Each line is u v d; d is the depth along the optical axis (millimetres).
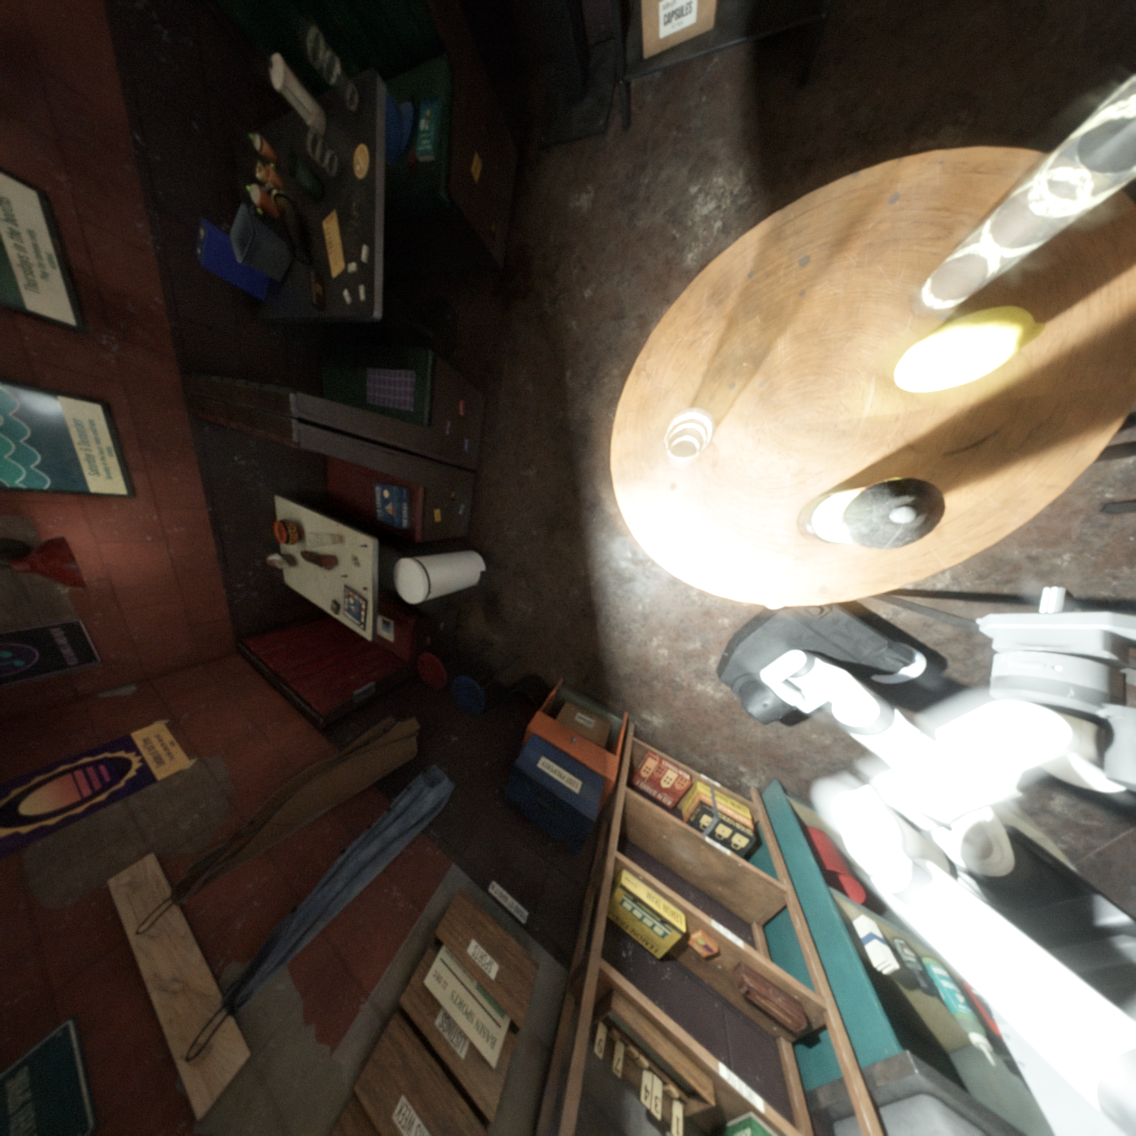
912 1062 656
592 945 815
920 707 1145
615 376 1383
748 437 415
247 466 1599
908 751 621
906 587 1087
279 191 1139
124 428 1212
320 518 1552
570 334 1432
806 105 938
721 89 1015
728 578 468
